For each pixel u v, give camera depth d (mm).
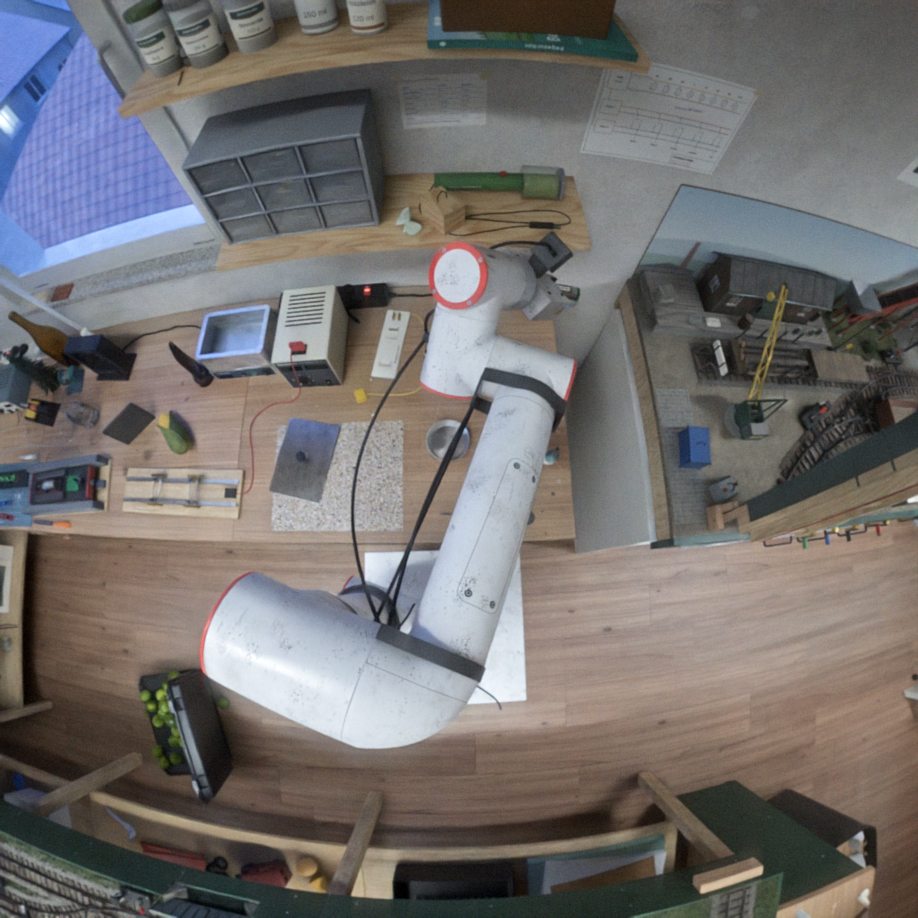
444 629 351
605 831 1393
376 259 986
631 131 612
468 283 452
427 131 634
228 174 562
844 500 509
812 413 937
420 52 364
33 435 999
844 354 941
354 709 298
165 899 639
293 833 1387
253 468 969
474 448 982
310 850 1094
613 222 856
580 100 562
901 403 872
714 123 562
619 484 1219
